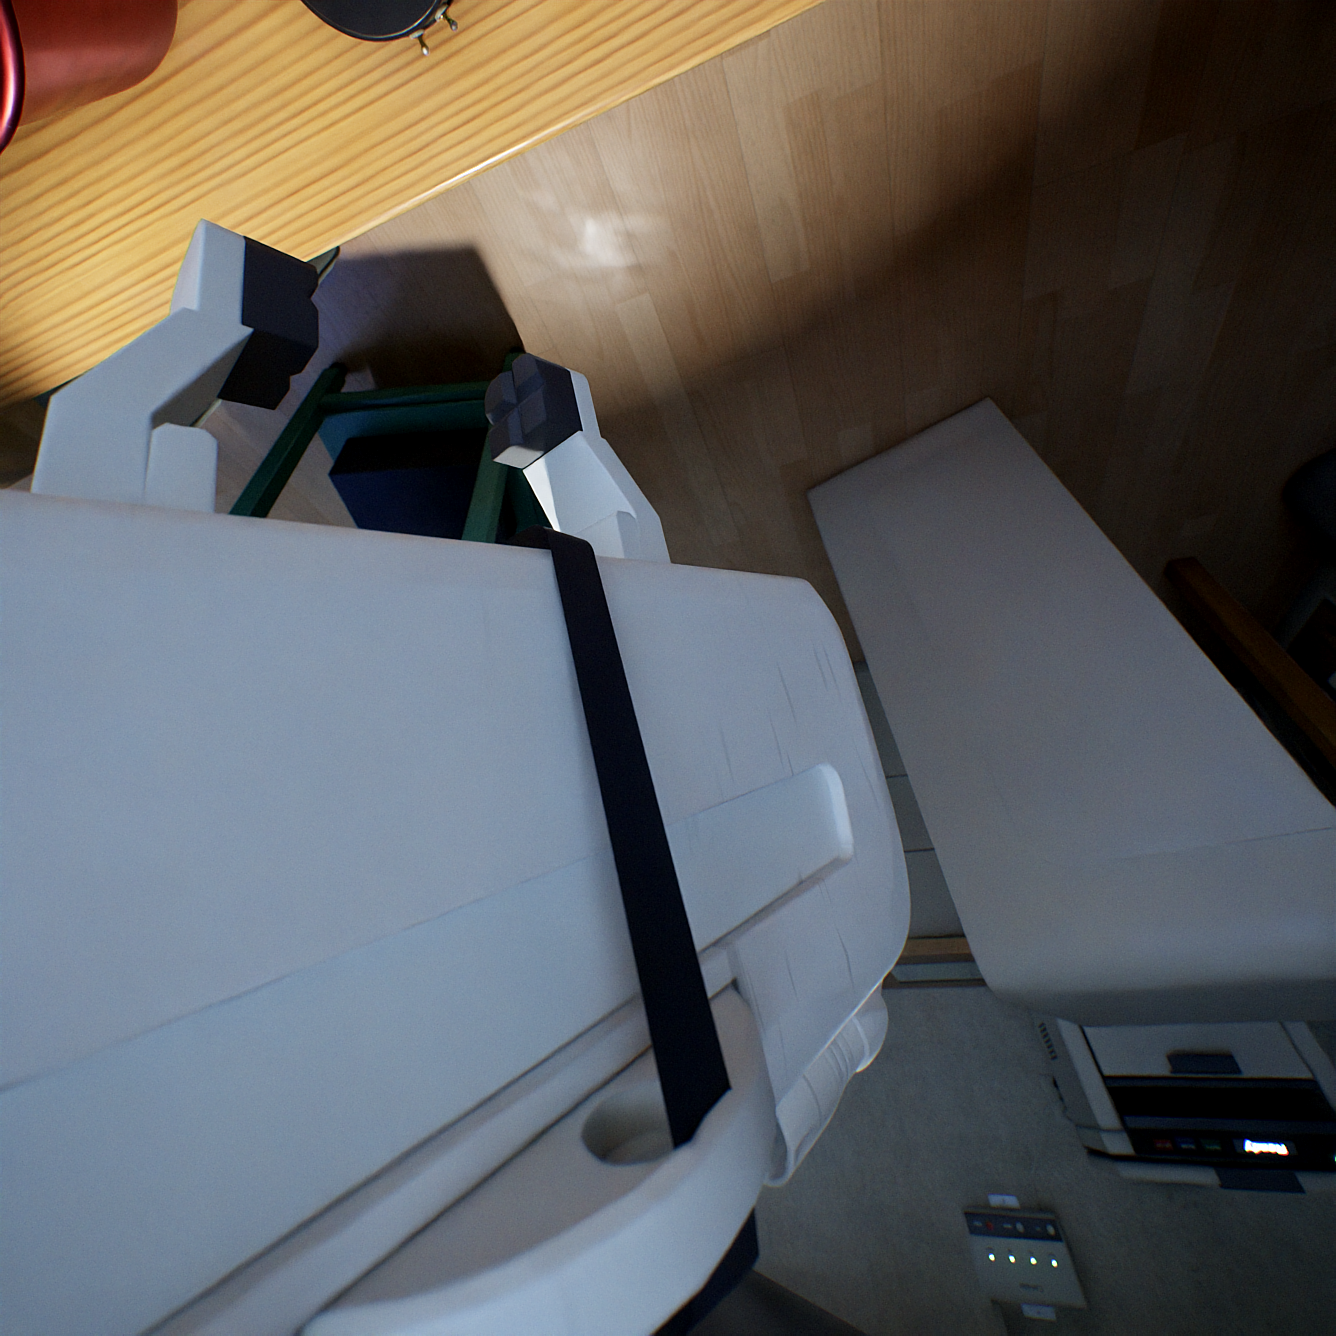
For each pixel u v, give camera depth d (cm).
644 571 9.5
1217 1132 101.5
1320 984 55.9
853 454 123.3
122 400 5.9
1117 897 63.2
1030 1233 128.2
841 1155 148.6
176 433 6.1
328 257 76.4
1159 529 137.3
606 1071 5.8
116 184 20.8
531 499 113.7
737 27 17.4
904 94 79.1
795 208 89.5
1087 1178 132.1
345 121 19.3
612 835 6.0
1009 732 77.4
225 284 7.3
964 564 93.7
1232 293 97.4
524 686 6.9
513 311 102.2
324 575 5.8
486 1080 5.2
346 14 16.0
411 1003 5.1
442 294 100.3
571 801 6.7
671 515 137.3
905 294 98.7
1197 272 95.1
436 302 101.3
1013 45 75.2
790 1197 147.3
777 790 10.0
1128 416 115.1
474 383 99.5
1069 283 96.8
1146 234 91.2
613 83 18.5
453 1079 5.1
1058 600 82.0
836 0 72.5
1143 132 81.7
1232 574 148.3
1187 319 100.8
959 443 106.3
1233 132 81.4
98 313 24.4
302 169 20.4
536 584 7.7
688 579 10.3
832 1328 6.6
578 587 8.0
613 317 102.6
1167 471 124.8
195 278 7.2
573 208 90.1
